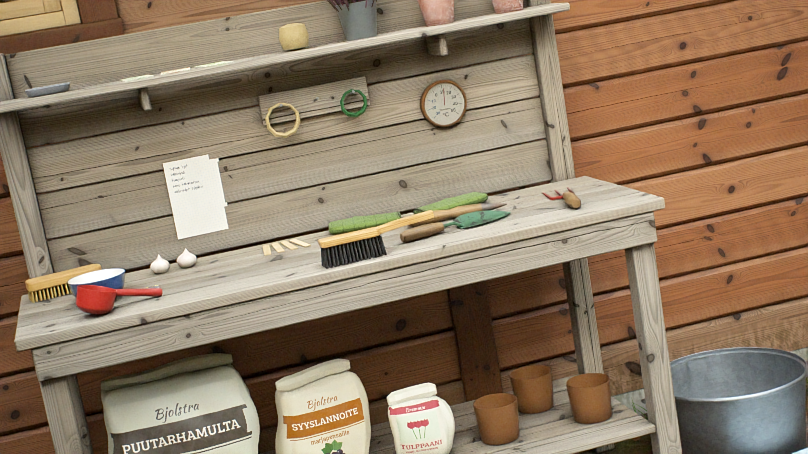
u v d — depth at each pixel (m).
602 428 3.480
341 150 3.645
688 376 3.946
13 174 3.402
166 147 3.521
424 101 3.662
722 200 4.173
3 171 3.604
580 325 3.872
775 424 3.581
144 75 3.417
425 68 3.671
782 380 3.857
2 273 3.643
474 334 4.003
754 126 4.164
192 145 3.538
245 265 3.344
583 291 3.859
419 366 3.994
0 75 3.359
